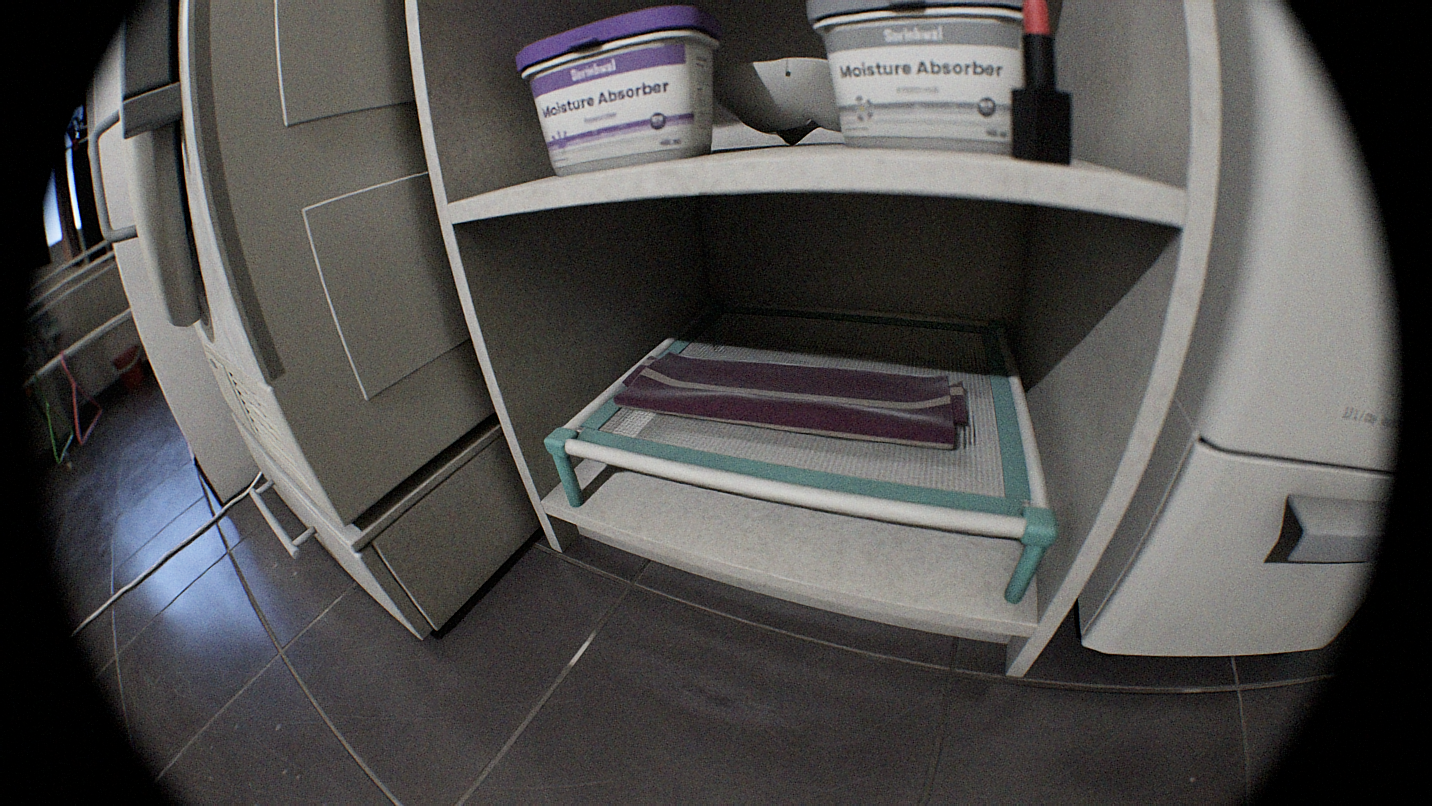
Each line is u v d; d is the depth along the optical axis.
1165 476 0.200
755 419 0.379
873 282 0.601
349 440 0.293
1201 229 0.125
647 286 0.566
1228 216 0.138
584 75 0.278
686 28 0.258
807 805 0.237
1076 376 0.284
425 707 0.308
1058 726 0.238
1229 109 0.116
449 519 0.385
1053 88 0.152
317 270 0.254
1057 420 0.320
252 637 0.338
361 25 0.226
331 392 0.277
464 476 0.399
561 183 0.258
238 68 0.158
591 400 0.499
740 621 0.389
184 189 0.211
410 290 0.327
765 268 0.660
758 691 0.325
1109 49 0.175
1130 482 0.189
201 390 0.519
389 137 0.282
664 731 0.300
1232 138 0.120
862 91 0.255
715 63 0.542
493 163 0.338
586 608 0.412
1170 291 0.146
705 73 0.294
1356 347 0.087
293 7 0.173
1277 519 0.143
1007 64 0.199
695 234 0.654
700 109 0.298
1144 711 0.215
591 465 0.487
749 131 0.573
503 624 0.395
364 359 0.298
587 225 0.455
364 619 0.389
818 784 0.250
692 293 0.669
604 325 0.503
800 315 0.599
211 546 0.463
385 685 0.322
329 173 0.246
